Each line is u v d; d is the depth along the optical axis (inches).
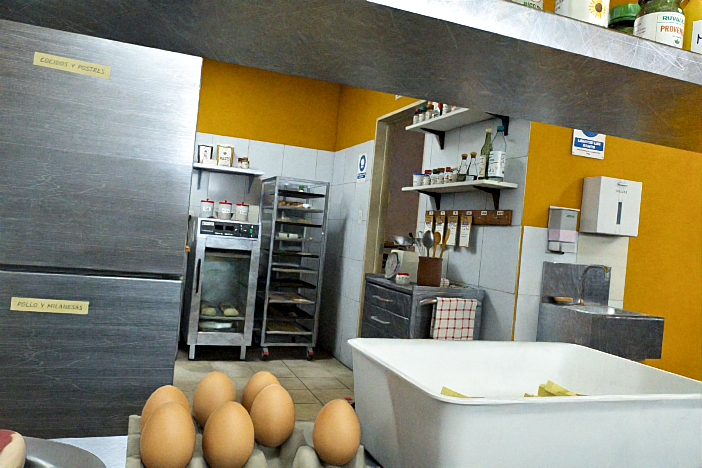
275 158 204.59
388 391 20.49
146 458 16.86
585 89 22.63
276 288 204.29
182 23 19.28
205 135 195.63
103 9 18.63
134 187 62.99
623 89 22.16
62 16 19.69
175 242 64.72
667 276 117.31
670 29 23.09
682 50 20.32
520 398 17.45
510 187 106.44
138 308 63.53
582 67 20.00
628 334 96.02
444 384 26.21
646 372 24.59
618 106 24.72
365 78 23.99
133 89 62.63
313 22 18.06
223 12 17.91
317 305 184.58
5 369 59.09
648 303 115.67
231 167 188.30
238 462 17.65
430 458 17.59
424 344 26.00
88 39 60.88
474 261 117.20
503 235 108.56
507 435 17.58
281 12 17.46
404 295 109.48
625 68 19.69
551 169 105.95
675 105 23.74
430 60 20.79
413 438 18.64
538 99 24.79
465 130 125.15
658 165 115.45
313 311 211.52
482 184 105.72
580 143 107.73
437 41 18.74
